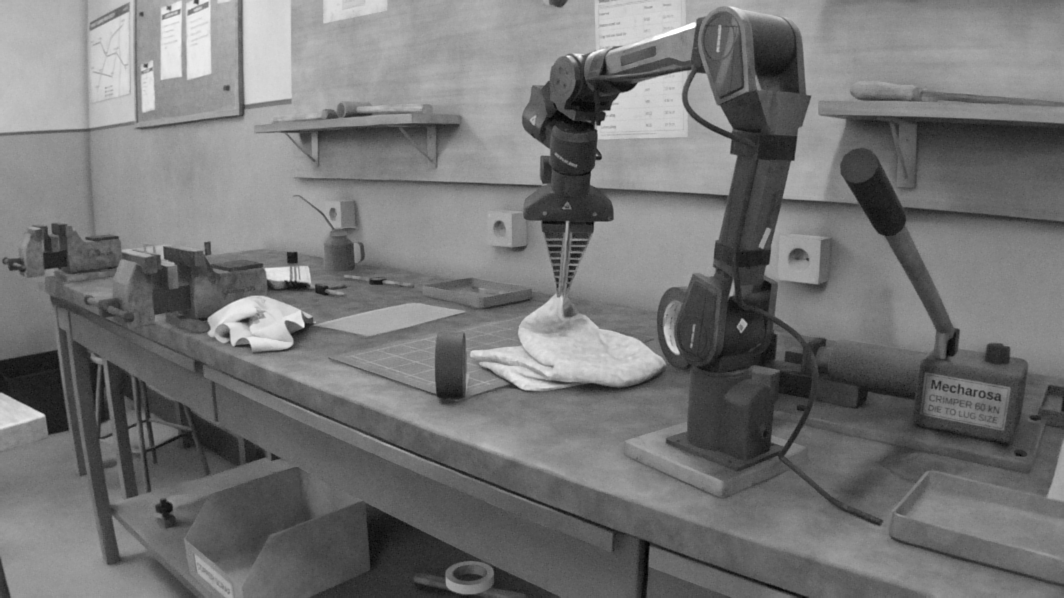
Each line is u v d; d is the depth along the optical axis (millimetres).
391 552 1997
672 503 706
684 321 766
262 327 1293
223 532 1903
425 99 1885
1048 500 612
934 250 1167
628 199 1558
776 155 680
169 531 2054
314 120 1960
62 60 3523
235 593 1656
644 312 1536
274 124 2094
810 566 599
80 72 3605
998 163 1057
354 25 2036
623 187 1535
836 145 1232
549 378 1046
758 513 679
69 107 3592
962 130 1087
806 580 603
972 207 1095
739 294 717
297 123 2014
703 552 670
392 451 988
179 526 2088
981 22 1036
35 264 1864
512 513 891
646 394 1026
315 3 2146
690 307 756
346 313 1531
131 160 3303
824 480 743
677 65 770
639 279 1568
